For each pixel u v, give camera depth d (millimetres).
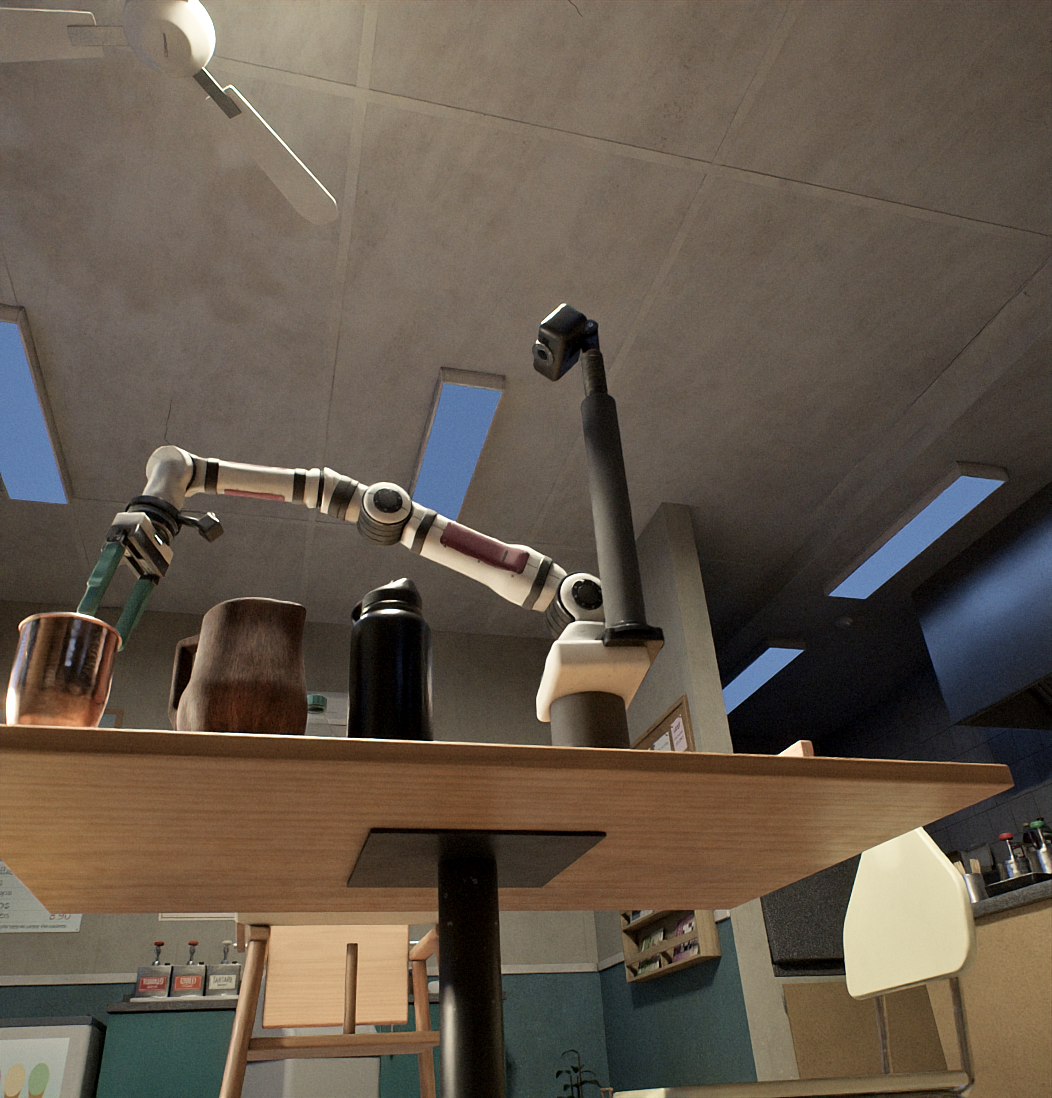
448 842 1048
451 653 5842
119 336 3566
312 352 3696
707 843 1144
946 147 3036
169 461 1170
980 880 2747
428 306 3517
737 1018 3585
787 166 3066
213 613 951
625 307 3575
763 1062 3445
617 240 3294
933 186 3166
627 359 3827
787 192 3155
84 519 4620
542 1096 4677
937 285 3561
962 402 4053
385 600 989
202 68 2302
